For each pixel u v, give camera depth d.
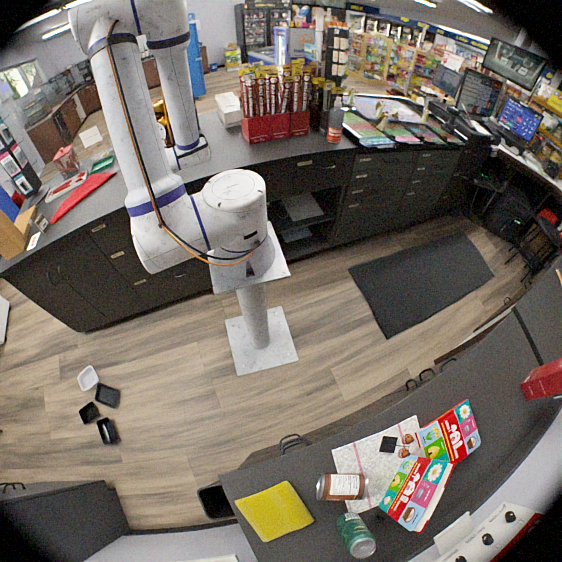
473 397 0.575
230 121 1.215
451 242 2.015
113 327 1.675
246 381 1.501
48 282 1.056
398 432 0.554
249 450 1.282
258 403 1.431
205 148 0.823
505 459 0.443
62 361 1.512
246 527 0.438
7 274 0.851
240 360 1.556
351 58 4.488
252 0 3.856
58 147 3.255
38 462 1.055
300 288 1.815
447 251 1.965
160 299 1.623
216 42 4.761
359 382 1.473
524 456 0.392
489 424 0.518
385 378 1.473
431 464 0.384
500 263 1.906
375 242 2.015
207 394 1.457
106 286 1.306
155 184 0.513
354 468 0.515
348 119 1.284
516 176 1.989
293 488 0.499
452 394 0.591
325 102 1.048
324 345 1.606
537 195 1.782
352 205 1.530
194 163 0.854
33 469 1.014
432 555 0.289
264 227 0.700
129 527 0.930
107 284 1.296
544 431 0.413
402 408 0.591
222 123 1.281
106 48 0.291
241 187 0.604
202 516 1.037
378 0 3.587
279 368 1.540
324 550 0.391
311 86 1.072
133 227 0.557
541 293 0.741
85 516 0.698
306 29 2.209
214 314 1.728
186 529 0.934
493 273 1.836
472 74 1.035
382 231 1.959
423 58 2.602
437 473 0.341
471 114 1.357
